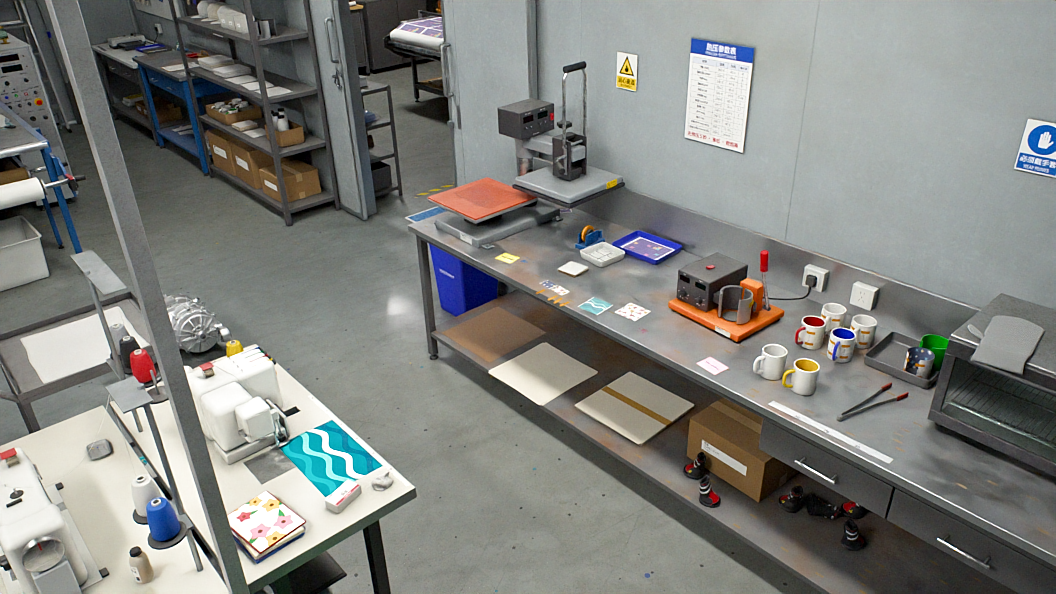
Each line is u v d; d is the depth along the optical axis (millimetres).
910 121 2687
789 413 2510
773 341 2882
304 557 2135
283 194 5838
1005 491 2179
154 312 1565
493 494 3369
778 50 2967
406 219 6000
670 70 3382
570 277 3375
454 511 3289
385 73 10197
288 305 4886
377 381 4135
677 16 3260
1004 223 2570
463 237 3716
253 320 4739
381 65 10171
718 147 3330
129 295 3268
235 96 7244
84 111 1359
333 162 6043
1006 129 2470
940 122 2613
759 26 2993
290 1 5673
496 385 4066
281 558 2111
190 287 5144
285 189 5834
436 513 3283
